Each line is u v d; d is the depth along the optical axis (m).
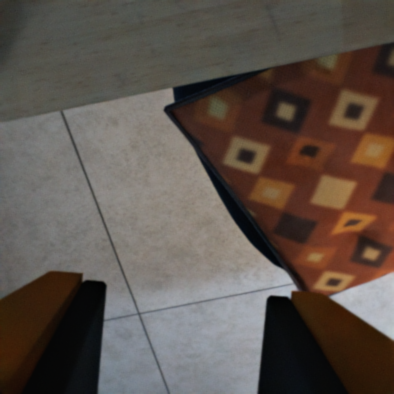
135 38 0.439
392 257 0.976
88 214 1.601
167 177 1.554
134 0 0.423
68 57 0.442
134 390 2.040
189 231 1.664
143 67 0.452
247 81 0.807
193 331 1.898
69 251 1.668
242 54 0.453
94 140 1.473
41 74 0.448
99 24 0.430
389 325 1.963
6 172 1.504
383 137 0.844
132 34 0.437
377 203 0.905
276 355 0.060
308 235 0.933
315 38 0.451
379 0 0.438
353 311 1.909
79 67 0.448
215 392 2.085
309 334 0.057
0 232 1.609
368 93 0.802
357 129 0.830
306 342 0.055
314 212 0.906
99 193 1.565
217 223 1.656
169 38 0.441
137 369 1.979
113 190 1.563
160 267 1.731
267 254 1.025
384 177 0.880
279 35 0.447
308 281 1.010
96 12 0.425
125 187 1.561
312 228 0.924
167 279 1.760
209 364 1.997
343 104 0.807
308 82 0.796
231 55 0.453
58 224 1.611
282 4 0.434
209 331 1.904
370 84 0.796
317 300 0.065
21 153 1.477
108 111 1.432
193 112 0.824
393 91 0.805
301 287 1.038
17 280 1.712
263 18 0.438
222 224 1.660
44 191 1.547
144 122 1.457
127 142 1.485
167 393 2.065
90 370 0.059
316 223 0.918
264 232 0.957
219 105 0.816
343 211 0.909
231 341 1.941
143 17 0.430
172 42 0.443
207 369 2.011
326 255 0.968
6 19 0.423
